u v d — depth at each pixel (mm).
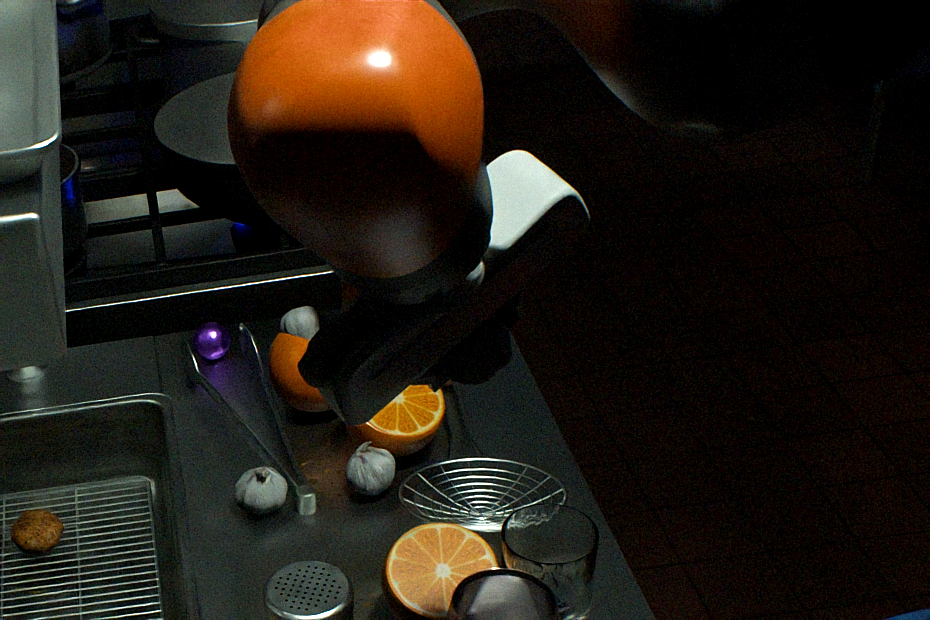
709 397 2899
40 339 801
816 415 2807
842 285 3139
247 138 707
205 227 2359
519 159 884
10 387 1647
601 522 1327
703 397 2902
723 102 645
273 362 1487
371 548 1344
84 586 1505
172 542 1480
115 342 1690
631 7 637
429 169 702
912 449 2690
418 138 686
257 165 710
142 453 1618
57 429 1601
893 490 2611
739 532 2582
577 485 1372
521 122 3970
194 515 1419
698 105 649
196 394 1582
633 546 2594
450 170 717
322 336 879
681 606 2462
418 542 1226
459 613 1169
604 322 3159
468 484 1384
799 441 2753
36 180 791
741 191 3512
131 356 1661
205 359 1634
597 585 1264
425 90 683
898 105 3737
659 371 2990
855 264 3195
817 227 3336
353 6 705
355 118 679
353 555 1340
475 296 905
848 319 3038
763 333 3043
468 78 717
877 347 2948
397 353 909
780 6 609
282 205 725
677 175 3618
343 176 698
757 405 2856
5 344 802
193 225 2370
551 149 3822
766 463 2718
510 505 1349
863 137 3633
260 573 1339
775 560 2514
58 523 1523
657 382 2962
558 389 2993
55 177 935
